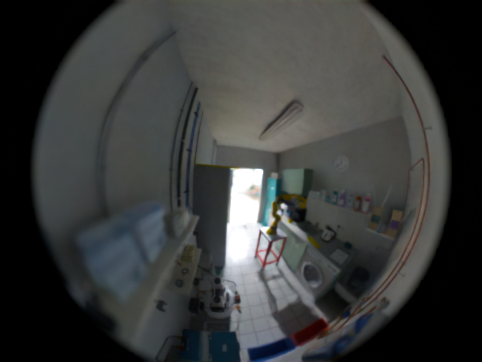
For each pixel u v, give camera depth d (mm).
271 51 310
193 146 1008
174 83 394
